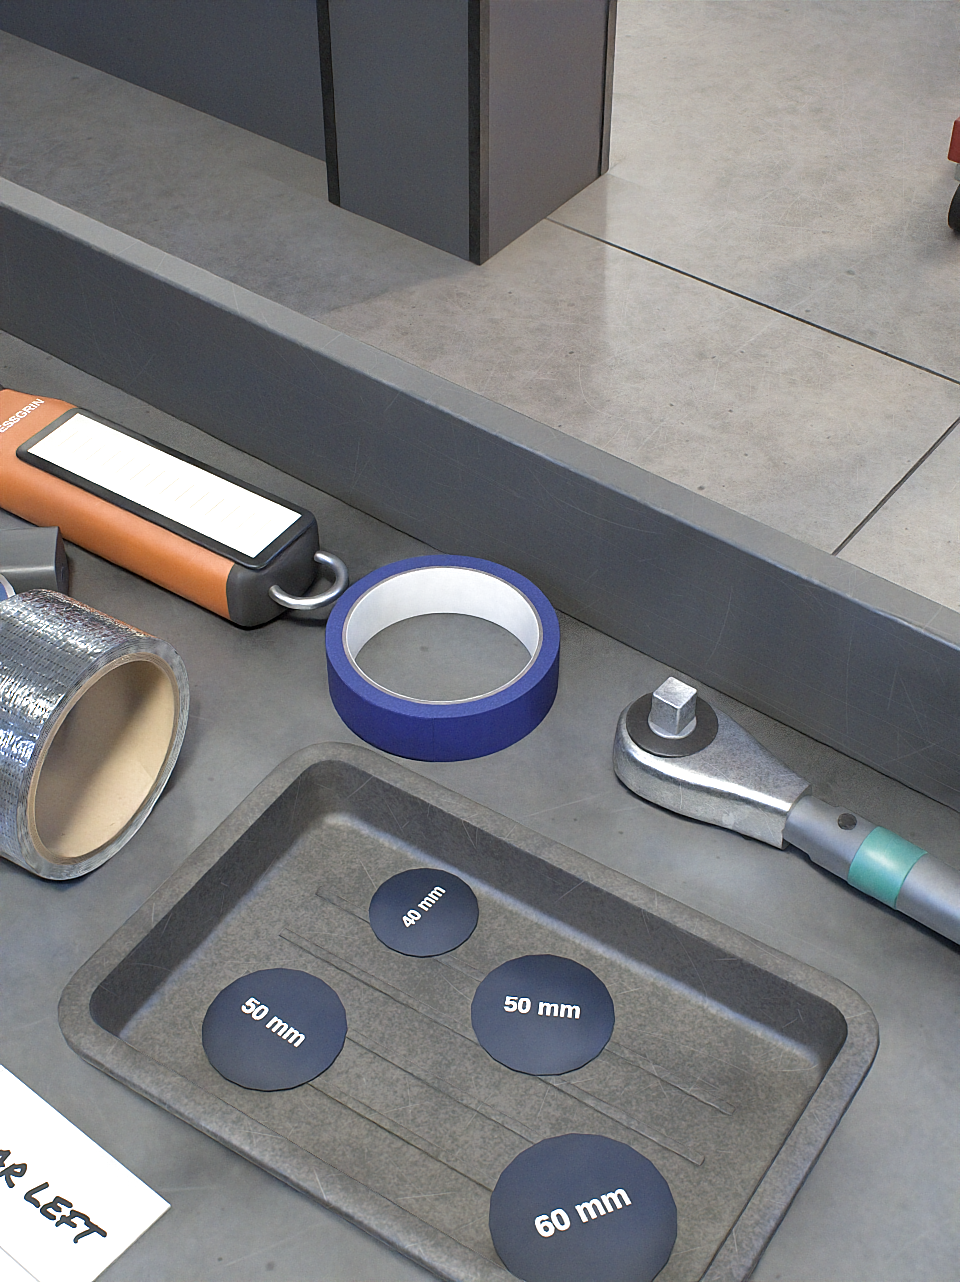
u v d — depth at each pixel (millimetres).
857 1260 602
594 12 2546
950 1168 625
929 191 2722
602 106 2668
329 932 689
